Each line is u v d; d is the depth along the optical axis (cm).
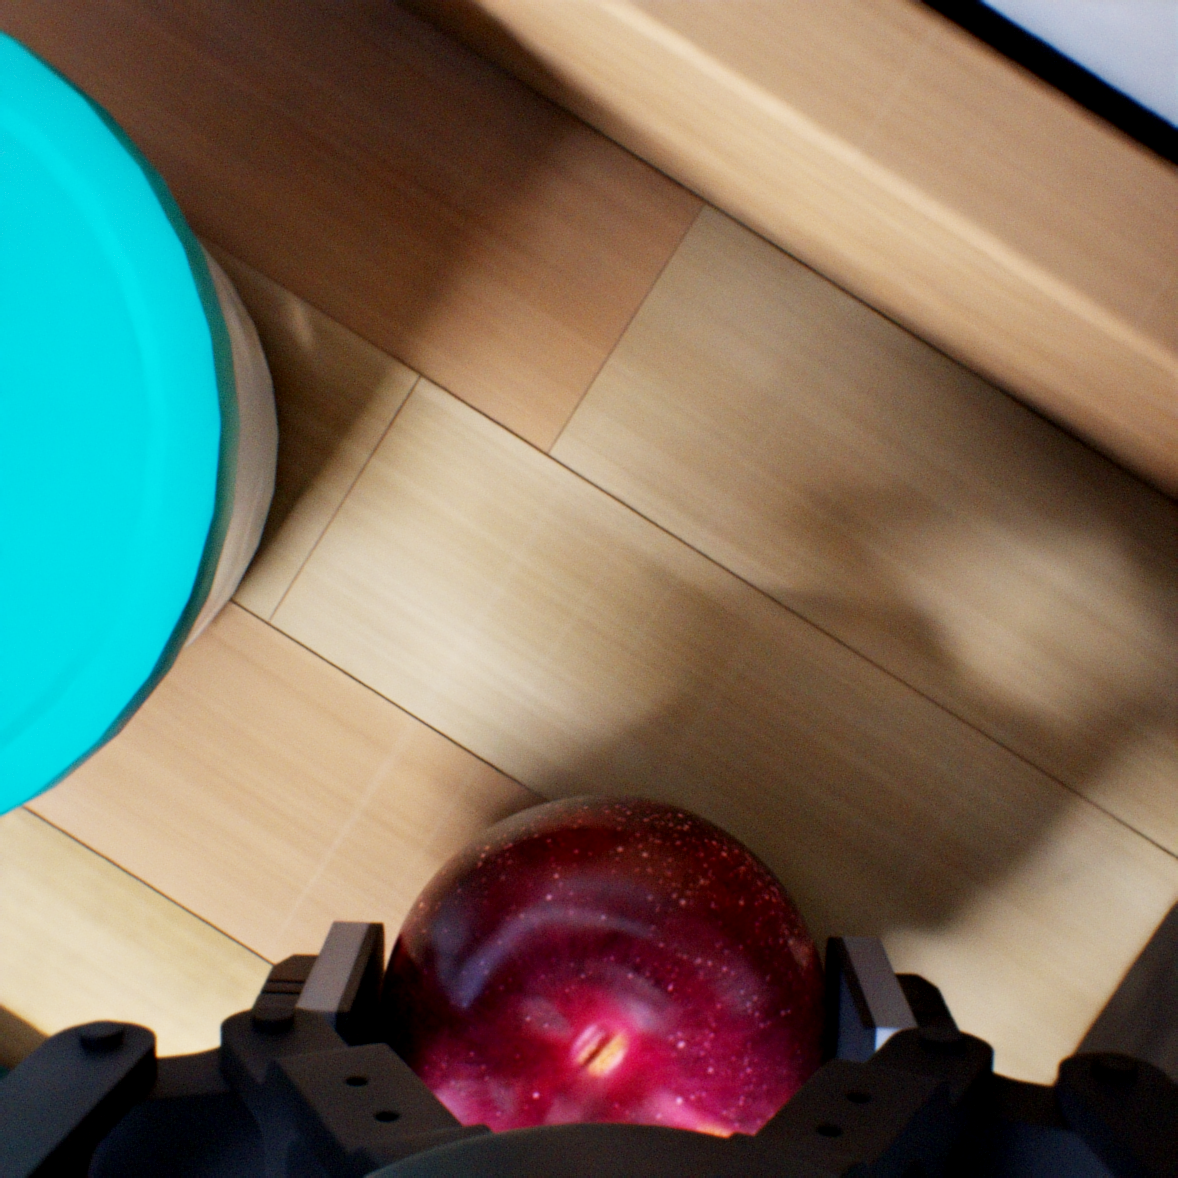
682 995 23.4
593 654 27.7
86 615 20.1
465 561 27.7
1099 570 27.4
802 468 27.5
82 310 19.9
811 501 27.5
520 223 27.3
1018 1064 28.0
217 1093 21.0
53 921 28.3
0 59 19.6
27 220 19.8
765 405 27.4
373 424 27.6
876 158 19.3
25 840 28.2
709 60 19.3
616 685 27.8
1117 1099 20.3
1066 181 19.2
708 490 27.5
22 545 20.1
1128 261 19.3
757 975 23.6
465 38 26.4
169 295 19.7
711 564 27.6
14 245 19.9
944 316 24.3
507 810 27.9
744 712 27.7
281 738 28.0
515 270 27.4
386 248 27.4
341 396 27.6
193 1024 28.3
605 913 23.5
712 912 23.7
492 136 27.2
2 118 19.7
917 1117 18.7
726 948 23.6
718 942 23.6
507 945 23.7
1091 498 27.4
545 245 27.3
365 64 27.2
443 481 27.6
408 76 27.2
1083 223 19.3
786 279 27.3
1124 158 19.2
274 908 28.2
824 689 27.7
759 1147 13.3
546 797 27.9
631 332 27.4
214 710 28.0
